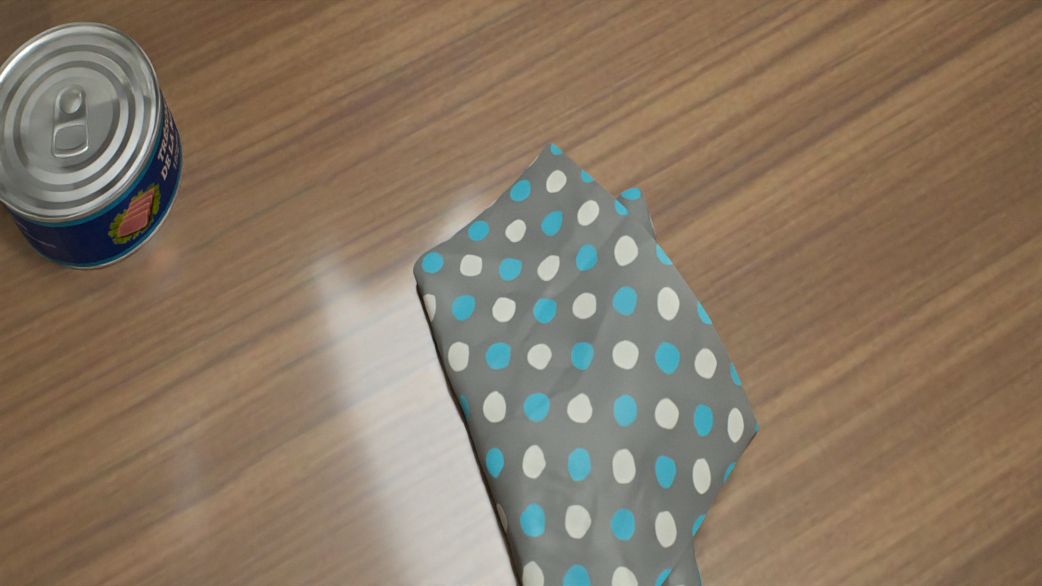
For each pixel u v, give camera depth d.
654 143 0.536
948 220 0.523
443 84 0.547
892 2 0.568
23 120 0.492
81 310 0.501
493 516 0.469
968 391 0.492
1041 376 0.495
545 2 0.566
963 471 0.478
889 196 0.527
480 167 0.530
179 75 0.547
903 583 0.460
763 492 0.474
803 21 0.563
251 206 0.521
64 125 0.491
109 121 0.493
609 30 0.560
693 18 0.563
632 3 0.566
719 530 0.468
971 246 0.518
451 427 0.483
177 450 0.477
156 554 0.461
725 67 0.553
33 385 0.487
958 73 0.553
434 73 0.549
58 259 0.503
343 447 0.479
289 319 0.500
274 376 0.490
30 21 0.558
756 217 0.522
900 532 0.468
